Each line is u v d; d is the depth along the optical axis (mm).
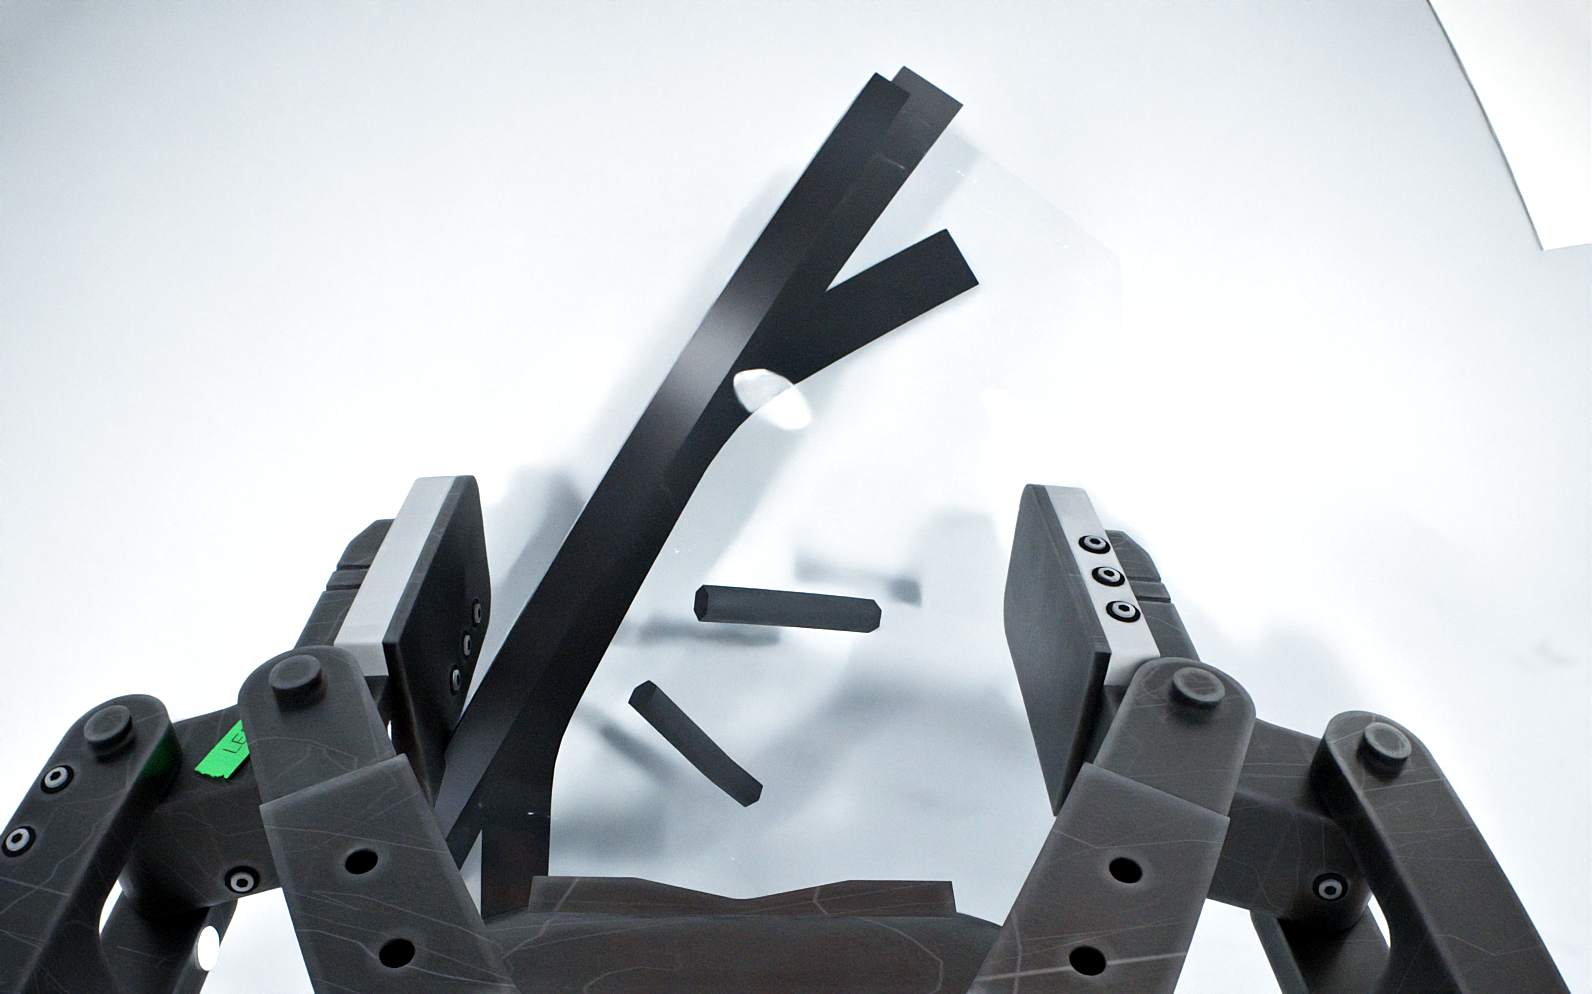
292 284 140
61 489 146
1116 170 136
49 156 129
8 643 153
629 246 140
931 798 162
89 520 148
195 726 99
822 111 134
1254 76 131
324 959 69
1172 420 147
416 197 137
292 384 144
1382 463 148
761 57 132
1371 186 135
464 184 136
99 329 139
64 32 122
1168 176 136
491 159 135
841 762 160
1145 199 138
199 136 131
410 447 147
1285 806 98
